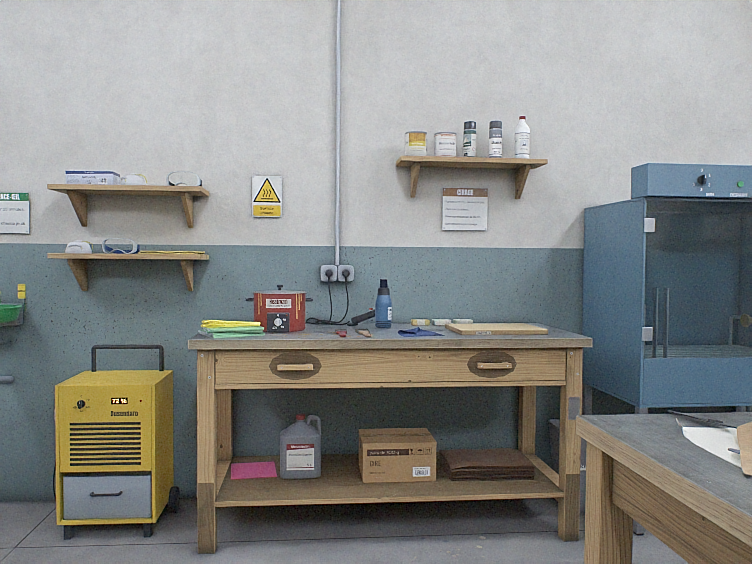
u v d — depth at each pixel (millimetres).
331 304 3241
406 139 3235
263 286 3321
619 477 1238
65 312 3235
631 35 3462
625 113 3471
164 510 3142
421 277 3395
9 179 3192
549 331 3025
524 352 2781
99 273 3245
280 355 2686
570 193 3456
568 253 3465
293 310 2931
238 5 3268
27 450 3238
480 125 3401
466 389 3436
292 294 2925
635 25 3462
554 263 3459
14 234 3202
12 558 2617
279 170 3312
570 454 2810
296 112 3311
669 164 2812
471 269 3419
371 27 3333
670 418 1335
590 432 1290
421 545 2776
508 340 2738
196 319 3295
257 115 3293
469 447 3446
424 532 2910
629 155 3480
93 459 2789
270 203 3300
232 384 2672
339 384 2712
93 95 3217
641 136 3483
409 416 3412
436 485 2894
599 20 3443
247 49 3279
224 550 2713
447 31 3370
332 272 3289
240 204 3299
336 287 3356
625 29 3458
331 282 3353
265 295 2912
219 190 3287
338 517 3075
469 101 3391
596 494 1283
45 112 3198
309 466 2960
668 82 3488
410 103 3363
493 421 3454
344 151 3339
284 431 2996
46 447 3246
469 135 3287
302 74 3308
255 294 2959
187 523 2989
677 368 2875
